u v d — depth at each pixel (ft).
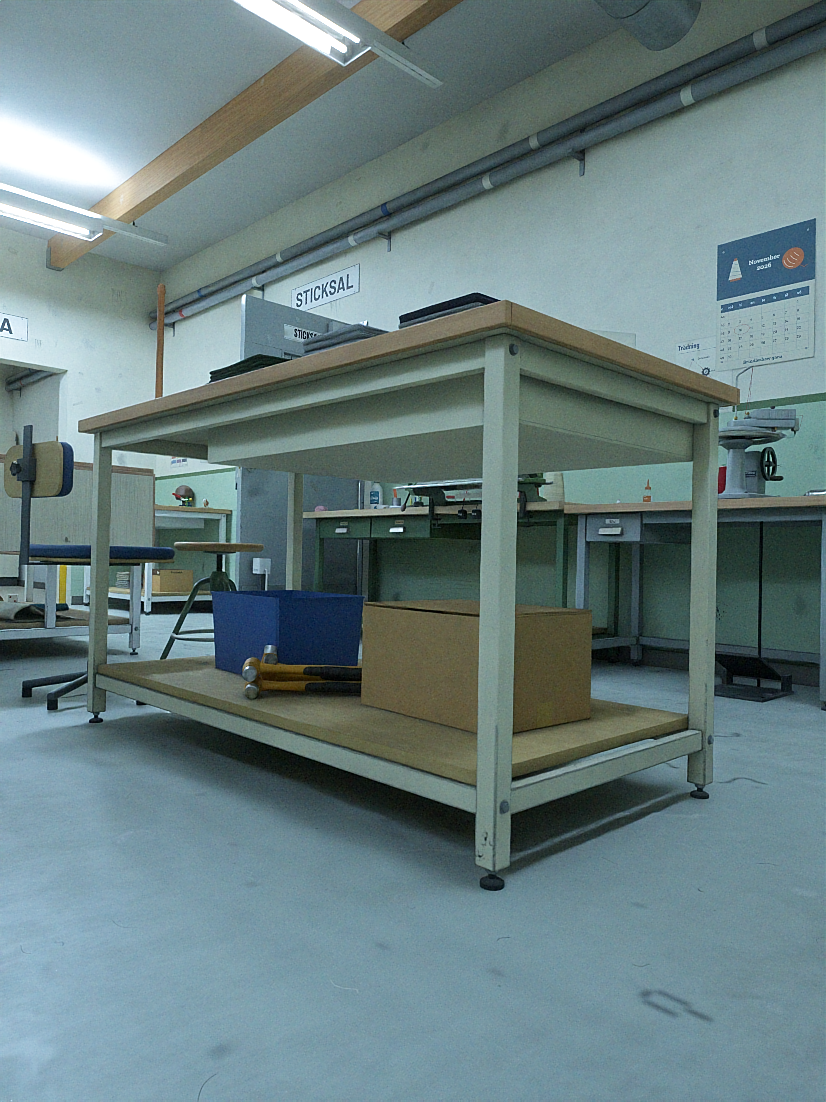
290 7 10.744
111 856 4.204
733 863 4.291
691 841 4.615
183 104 15.478
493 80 14.487
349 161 17.582
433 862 4.216
